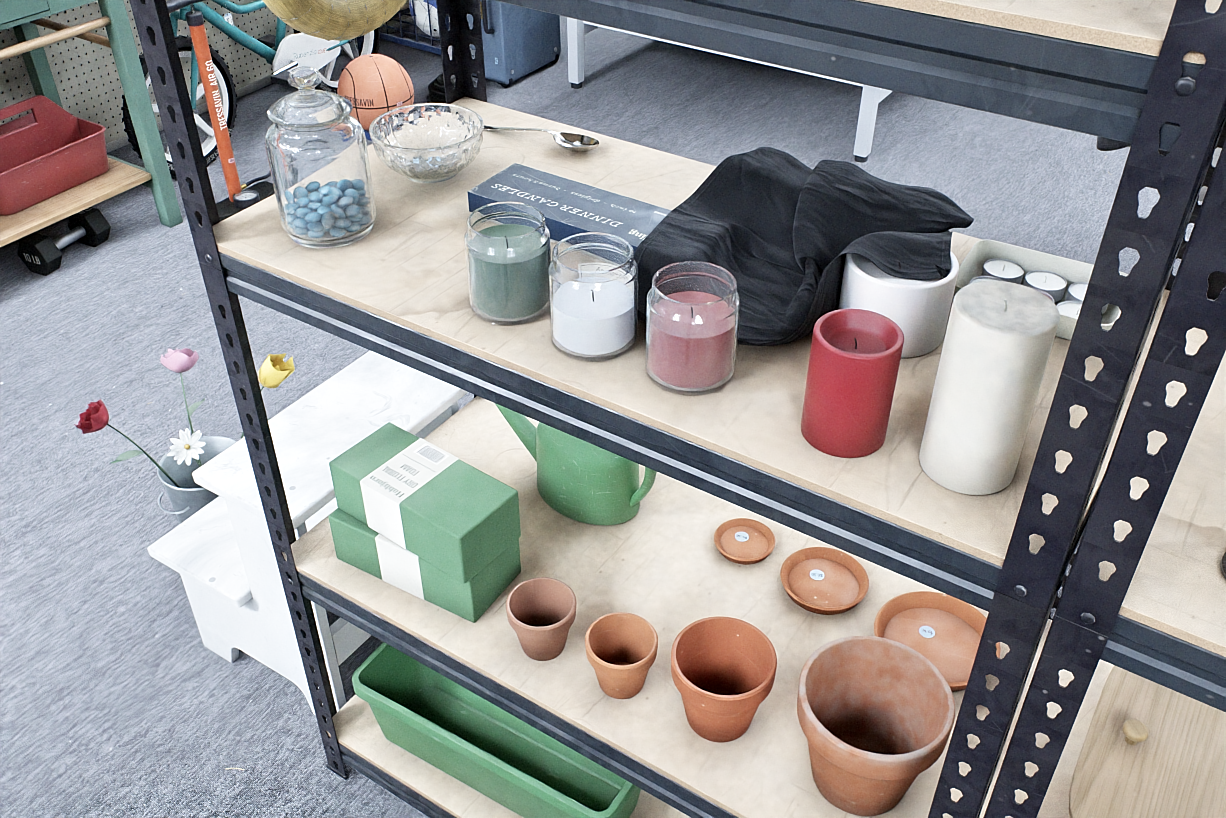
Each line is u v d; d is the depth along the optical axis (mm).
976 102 657
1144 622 782
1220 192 608
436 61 4172
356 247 1178
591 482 1490
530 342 1039
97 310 2827
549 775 1647
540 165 1333
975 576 848
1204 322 649
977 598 853
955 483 872
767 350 1030
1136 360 698
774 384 988
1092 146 3590
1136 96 611
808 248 1104
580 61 3917
